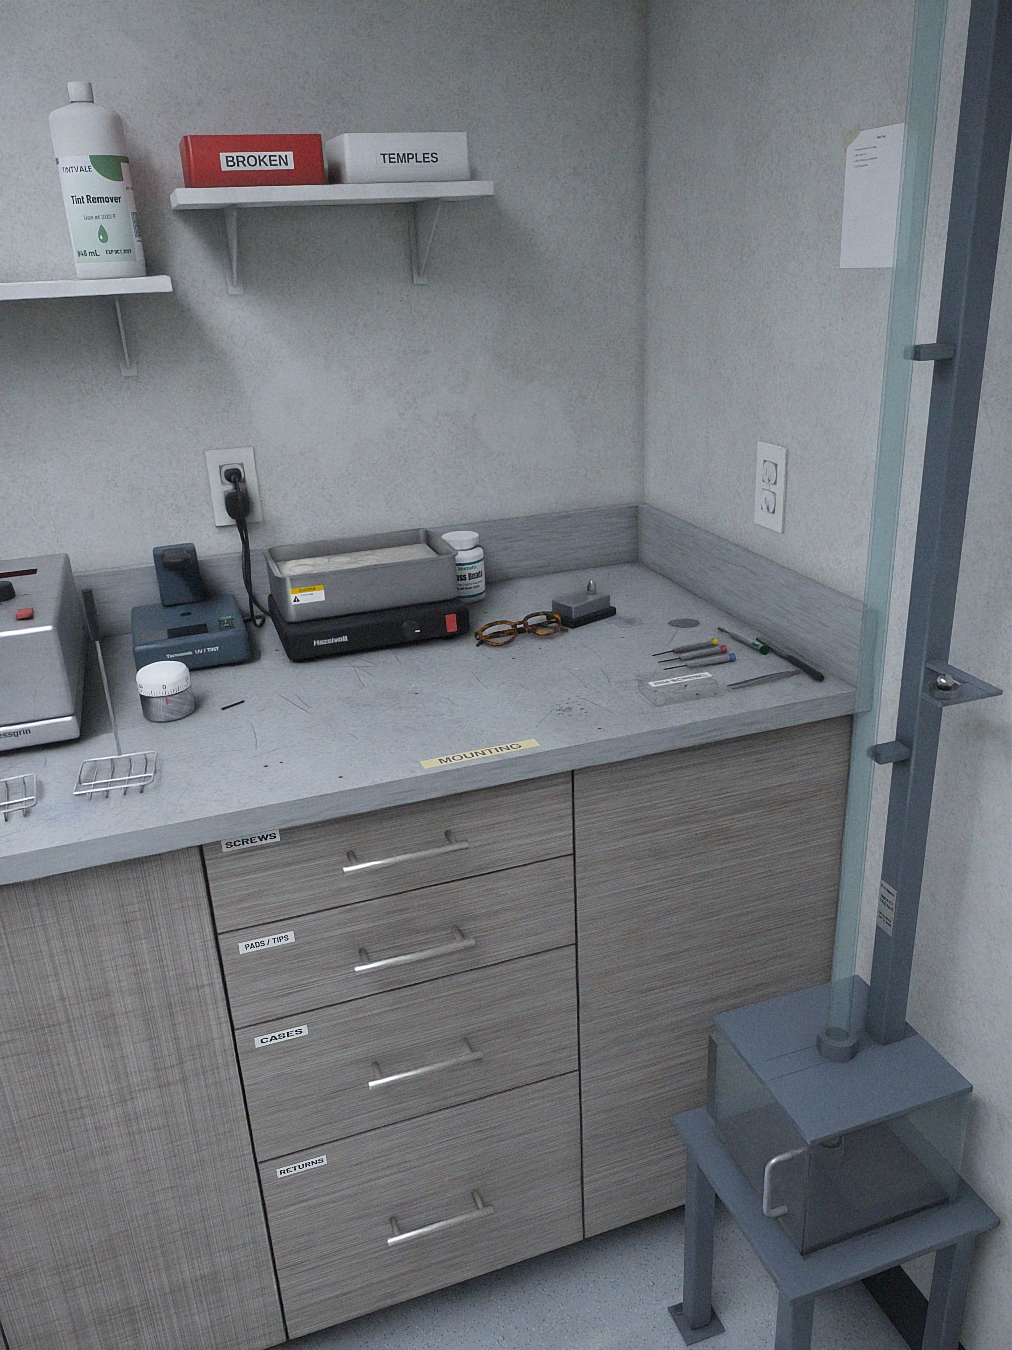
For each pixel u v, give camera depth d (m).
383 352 1.605
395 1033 1.279
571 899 1.298
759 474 1.463
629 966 1.368
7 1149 1.158
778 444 1.416
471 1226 1.433
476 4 1.484
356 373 1.602
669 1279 1.565
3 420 1.466
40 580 1.348
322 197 1.357
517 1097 1.380
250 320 1.527
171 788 1.129
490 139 1.551
